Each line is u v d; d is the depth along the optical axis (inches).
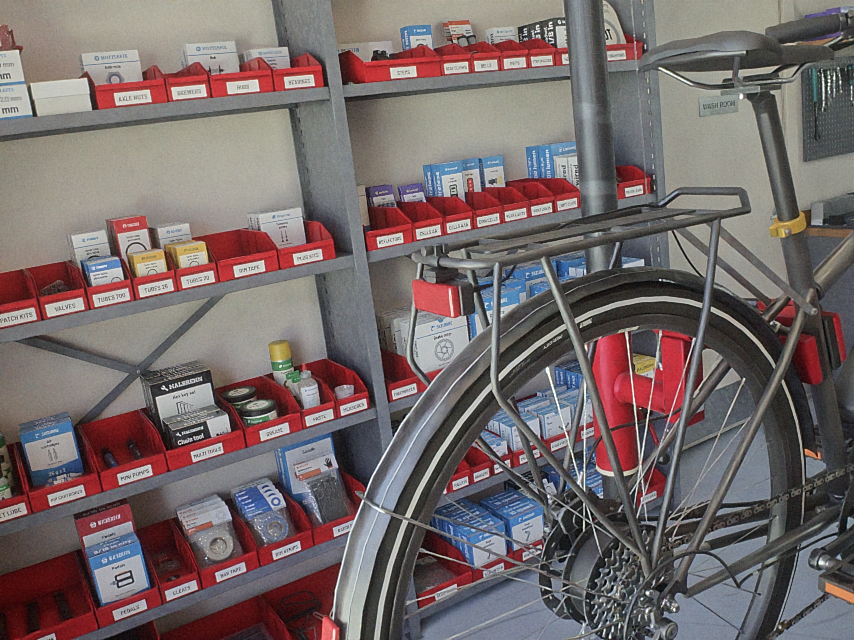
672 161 131.08
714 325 36.79
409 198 102.14
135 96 74.00
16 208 81.88
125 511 82.39
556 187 107.24
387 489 28.50
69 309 73.65
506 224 98.36
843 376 45.21
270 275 83.40
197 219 91.96
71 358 86.85
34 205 82.74
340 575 29.34
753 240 144.94
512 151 113.81
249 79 79.41
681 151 131.86
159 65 87.28
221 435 82.98
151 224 89.33
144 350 90.90
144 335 90.67
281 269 84.16
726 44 32.21
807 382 41.78
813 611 94.72
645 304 33.92
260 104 80.23
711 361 143.45
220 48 85.22
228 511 91.59
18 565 86.82
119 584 80.19
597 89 51.11
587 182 52.86
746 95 36.26
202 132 90.82
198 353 94.26
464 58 91.58
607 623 34.88
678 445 32.57
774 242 148.29
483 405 30.22
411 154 105.38
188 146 90.23
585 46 50.49
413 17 102.65
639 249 117.43
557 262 114.86
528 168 112.49
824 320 41.28
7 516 73.24
